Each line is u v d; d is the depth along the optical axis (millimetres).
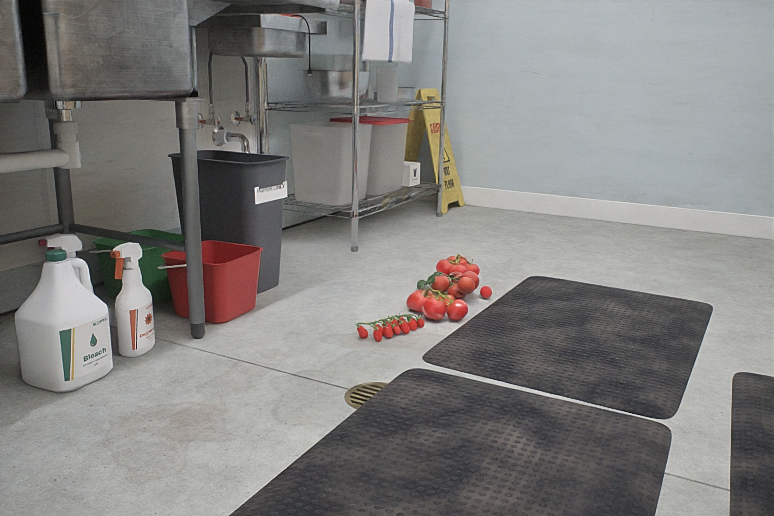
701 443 1341
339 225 3172
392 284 2304
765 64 2960
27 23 1328
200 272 1758
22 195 1932
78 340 1481
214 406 1444
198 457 1253
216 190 2103
